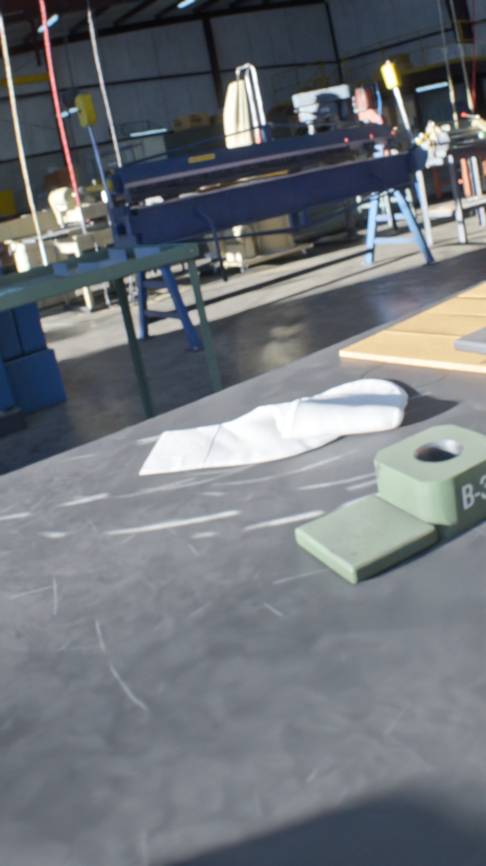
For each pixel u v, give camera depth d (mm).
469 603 223
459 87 21655
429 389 436
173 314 4484
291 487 340
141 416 3285
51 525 338
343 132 5512
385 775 156
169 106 21587
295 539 290
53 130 19322
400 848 131
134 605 258
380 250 6865
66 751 179
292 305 5126
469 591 229
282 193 4987
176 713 193
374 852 131
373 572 250
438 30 21854
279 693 196
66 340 5366
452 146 10151
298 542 283
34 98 18949
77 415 3459
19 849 141
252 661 214
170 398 3485
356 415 386
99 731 188
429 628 214
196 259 8865
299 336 4225
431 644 206
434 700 180
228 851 138
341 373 502
